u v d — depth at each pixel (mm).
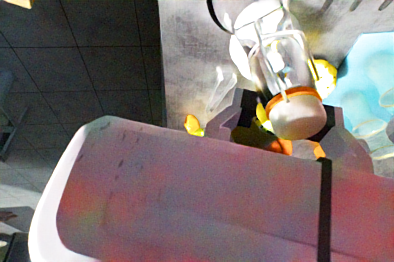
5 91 1439
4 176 2513
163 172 114
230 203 107
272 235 102
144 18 1276
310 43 439
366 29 425
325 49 452
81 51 1406
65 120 1880
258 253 99
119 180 111
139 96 1727
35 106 1736
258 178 113
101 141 121
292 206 107
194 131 598
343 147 137
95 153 117
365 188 112
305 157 790
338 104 577
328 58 469
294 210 106
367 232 102
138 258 91
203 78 485
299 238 100
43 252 88
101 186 109
